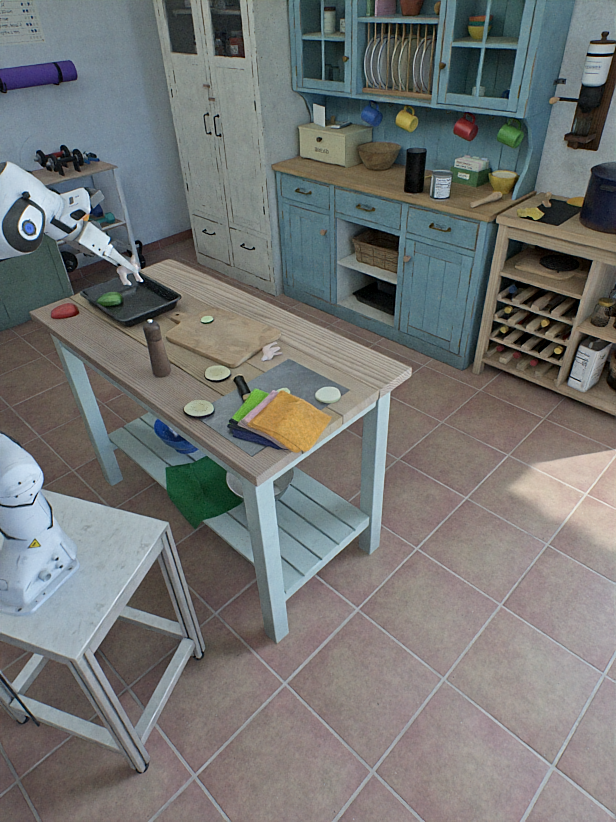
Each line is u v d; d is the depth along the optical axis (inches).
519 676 69.04
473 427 106.65
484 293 112.89
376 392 60.50
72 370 82.60
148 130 164.04
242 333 70.07
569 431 104.69
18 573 48.84
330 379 62.65
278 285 151.97
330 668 70.73
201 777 61.62
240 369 64.93
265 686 69.25
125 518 57.55
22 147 142.13
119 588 50.92
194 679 70.29
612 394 106.11
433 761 62.00
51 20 135.18
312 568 72.11
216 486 84.17
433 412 110.72
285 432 54.04
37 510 48.22
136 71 154.56
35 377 126.06
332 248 131.98
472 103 99.63
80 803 60.10
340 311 140.53
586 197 92.21
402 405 112.86
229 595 79.65
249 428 54.96
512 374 119.95
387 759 62.33
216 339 69.15
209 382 63.07
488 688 68.04
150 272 87.57
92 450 105.56
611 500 90.94
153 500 94.80
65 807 59.86
